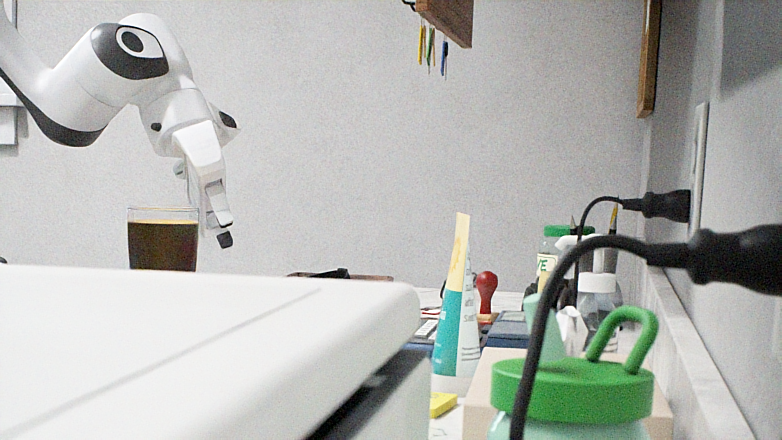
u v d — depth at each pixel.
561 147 2.587
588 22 2.536
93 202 2.853
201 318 0.357
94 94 1.589
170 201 2.809
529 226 2.627
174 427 0.220
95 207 2.854
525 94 2.588
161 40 1.651
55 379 0.259
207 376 0.269
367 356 0.368
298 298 0.412
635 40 2.520
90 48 1.565
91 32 1.575
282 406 0.270
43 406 0.231
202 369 0.278
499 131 2.612
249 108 2.732
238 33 2.712
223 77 2.735
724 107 0.865
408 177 2.672
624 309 0.561
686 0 1.385
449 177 2.651
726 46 0.879
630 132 2.550
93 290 0.421
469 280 1.172
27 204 2.893
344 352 0.336
